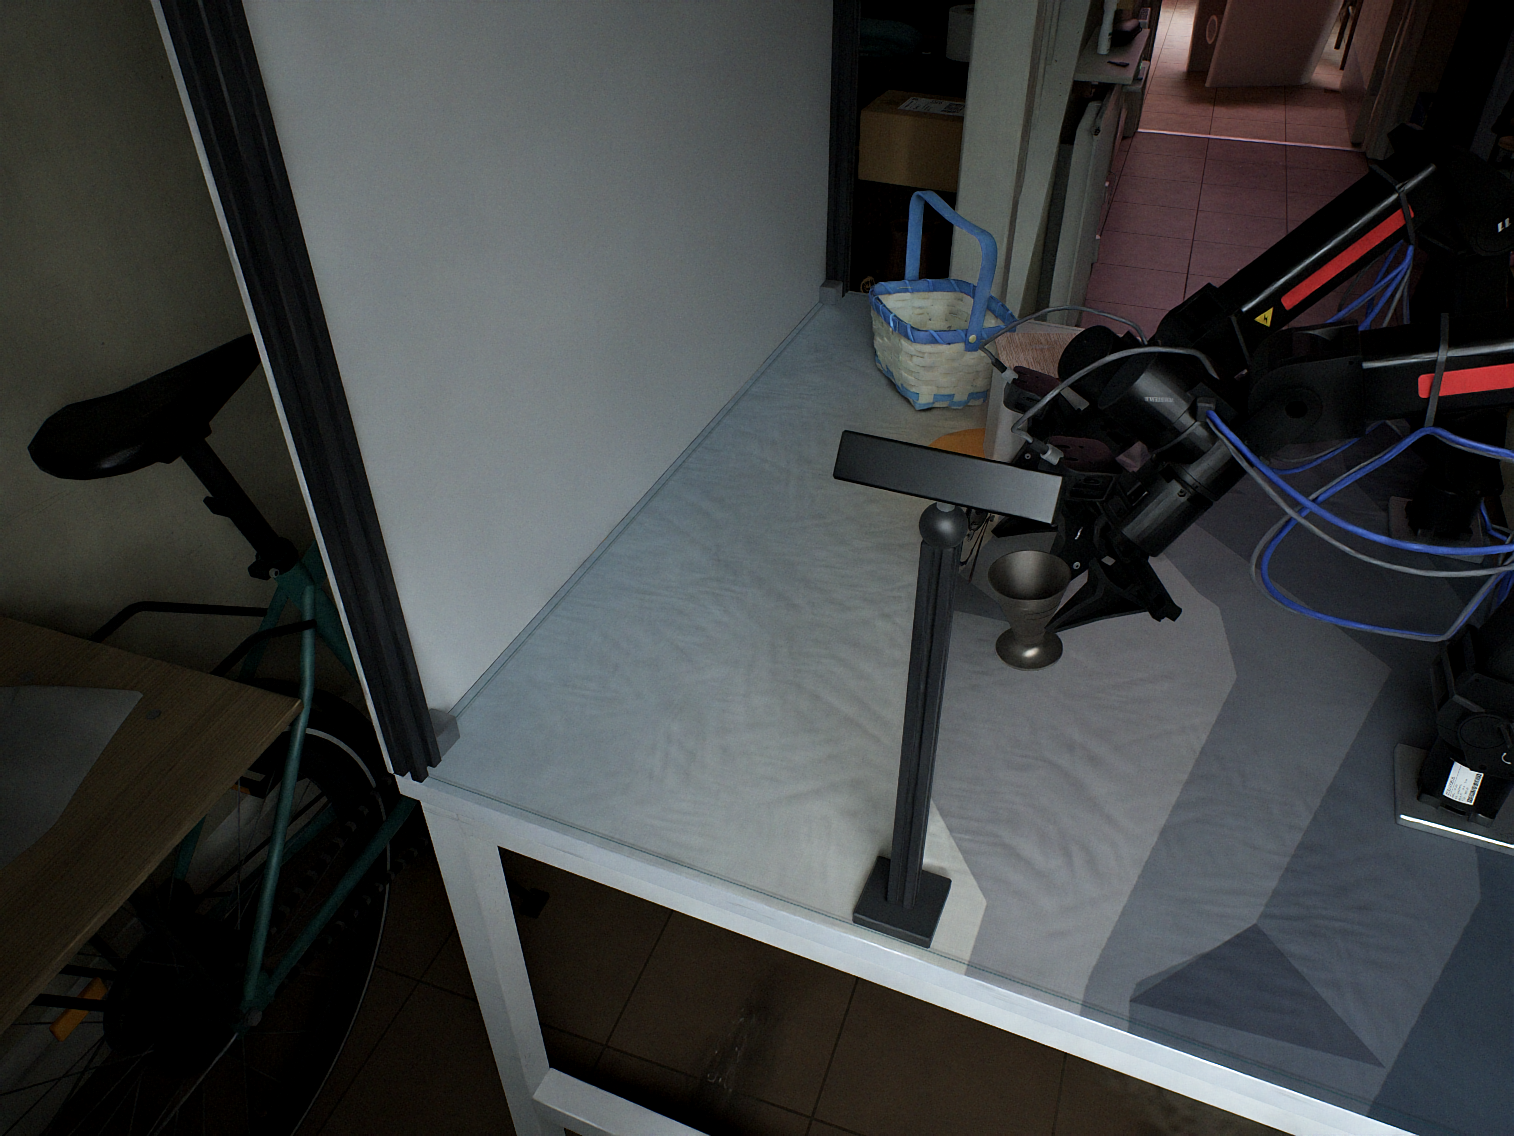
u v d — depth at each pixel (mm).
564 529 1151
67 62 1235
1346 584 1163
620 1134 1250
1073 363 1038
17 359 1249
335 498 786
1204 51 5521
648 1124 1259
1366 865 885
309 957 1362
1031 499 598
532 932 1713
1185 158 4524
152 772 963
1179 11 6609
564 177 1001
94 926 851
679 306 1277
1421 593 1151
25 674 1058
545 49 931
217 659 1635
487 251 922
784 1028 1585
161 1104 1508
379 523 876
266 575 1212
